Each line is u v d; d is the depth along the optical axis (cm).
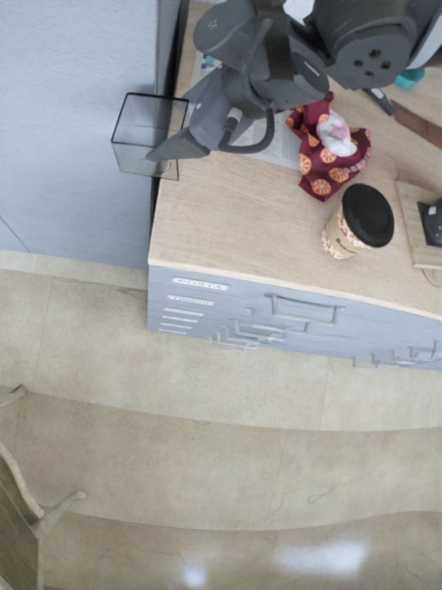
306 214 53.1
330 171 52.6
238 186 53.8
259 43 19.9
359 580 115.3
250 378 133.6
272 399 132.2
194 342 135.9
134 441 130.2
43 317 137.8
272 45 20.8
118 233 104.1
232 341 120.3
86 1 30.1
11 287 139.7
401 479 123.7
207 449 129.4
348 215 41.5
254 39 19.7
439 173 55.4
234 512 124.9
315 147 52.5
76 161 69.1
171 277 58.5
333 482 125.7
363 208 41.3
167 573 120.3
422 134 56.6
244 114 32.3
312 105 50.0
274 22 18.2
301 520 123.2
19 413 131.9
